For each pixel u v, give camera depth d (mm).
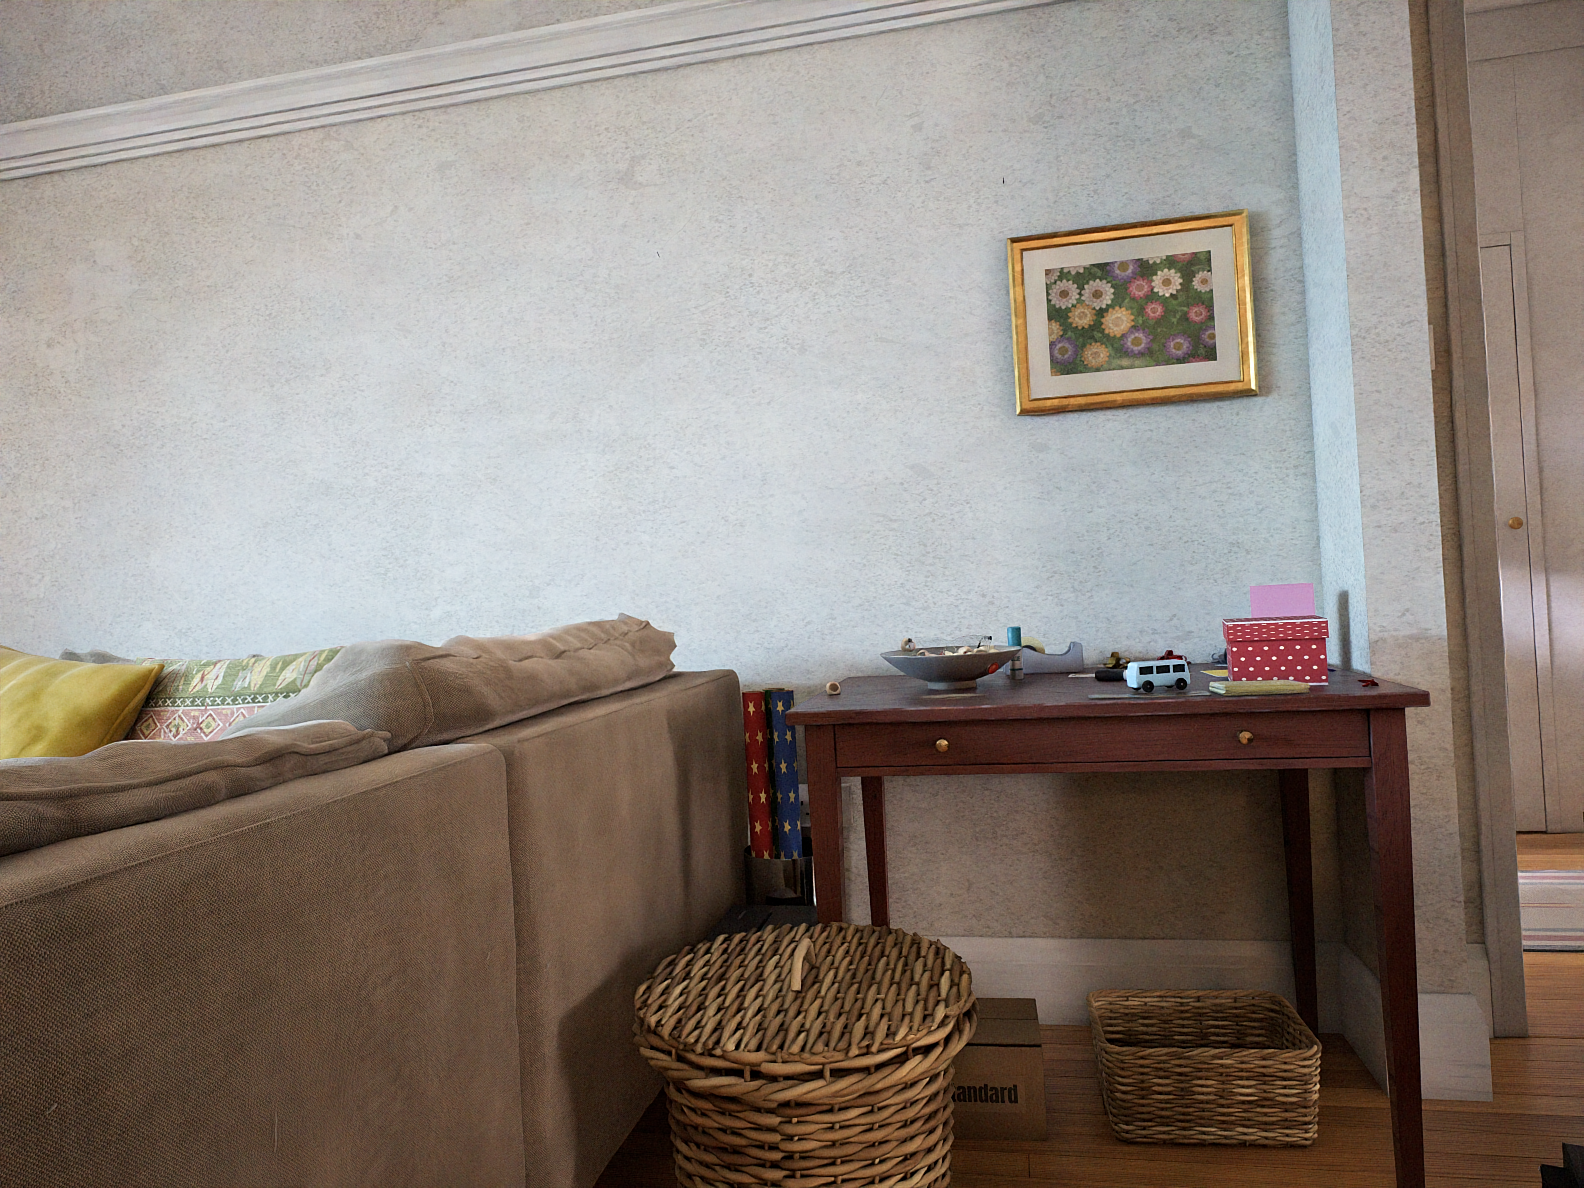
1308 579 1995
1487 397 1917
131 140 2514
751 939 1490
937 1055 1174
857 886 2179
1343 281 1768
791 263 2204
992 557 2119
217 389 2498
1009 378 2111
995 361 2116
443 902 1026
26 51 2610
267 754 913
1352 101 1747
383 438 2406
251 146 2476
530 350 2329
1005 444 2113
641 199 2273
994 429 2117
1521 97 3304
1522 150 3303
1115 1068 1623
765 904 1953
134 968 669
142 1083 667
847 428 2180
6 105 2623
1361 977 1855
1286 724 1455
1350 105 1748
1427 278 1951
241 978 755
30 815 681
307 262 2446
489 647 1392
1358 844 1863
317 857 846
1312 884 1995
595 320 2296
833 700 1700
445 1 2370
